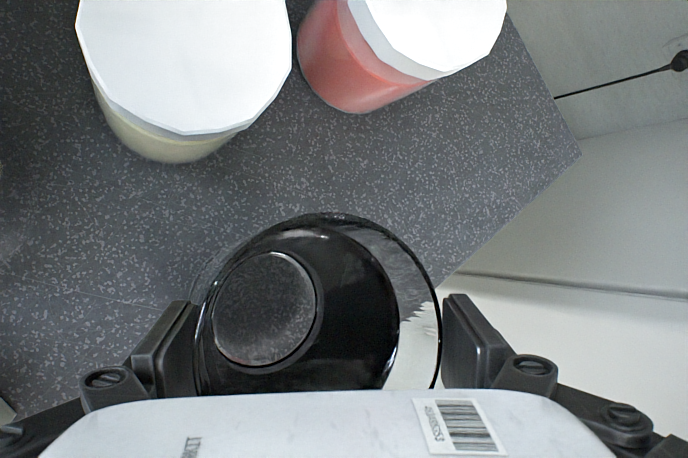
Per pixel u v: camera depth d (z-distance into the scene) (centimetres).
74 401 11.9
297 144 28.0
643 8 101.2
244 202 26.8
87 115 24.0
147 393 11.2
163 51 16.8
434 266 31.2
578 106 128.5
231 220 26.5
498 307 88.5
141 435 8.5
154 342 13.1
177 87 16.9
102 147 24.2
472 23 21.7
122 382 11.7
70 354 23.4
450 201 31.8
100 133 24.2
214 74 17.4
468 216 32.3
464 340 14.2
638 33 105.0
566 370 83.3
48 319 23.1
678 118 109.3
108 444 8.2
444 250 31.5
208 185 26.1
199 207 25.9
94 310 23.9
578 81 124.0
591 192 100.5
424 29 20.7
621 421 10.8
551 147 35.1
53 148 23.4
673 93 106.9
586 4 110.2
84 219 23.8
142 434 8.5
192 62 17.1
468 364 13.9
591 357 75.2
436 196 31.4
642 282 68.1
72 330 23.5
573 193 105.0
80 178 23.8
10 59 22.8
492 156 33.1
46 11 23.4
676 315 59.3
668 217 77.5
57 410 11.5
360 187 29.4
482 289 92.0
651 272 68.8
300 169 28.0
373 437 8.2
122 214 24.5
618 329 66.4
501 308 87.8
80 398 12.0
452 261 31.7
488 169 33.0
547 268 85.5
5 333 22.4
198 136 17.7
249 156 26.9
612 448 10.7
